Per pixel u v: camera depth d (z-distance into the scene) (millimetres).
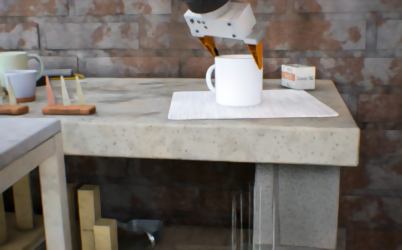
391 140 1249
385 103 1229
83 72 1366
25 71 1002
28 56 1099
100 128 778
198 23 819
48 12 1342
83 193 1116
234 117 779
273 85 1144
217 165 1349
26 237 1184
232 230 1352
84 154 794
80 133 787
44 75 1205
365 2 1186
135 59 1325
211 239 1300
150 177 1396
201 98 962
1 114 846
